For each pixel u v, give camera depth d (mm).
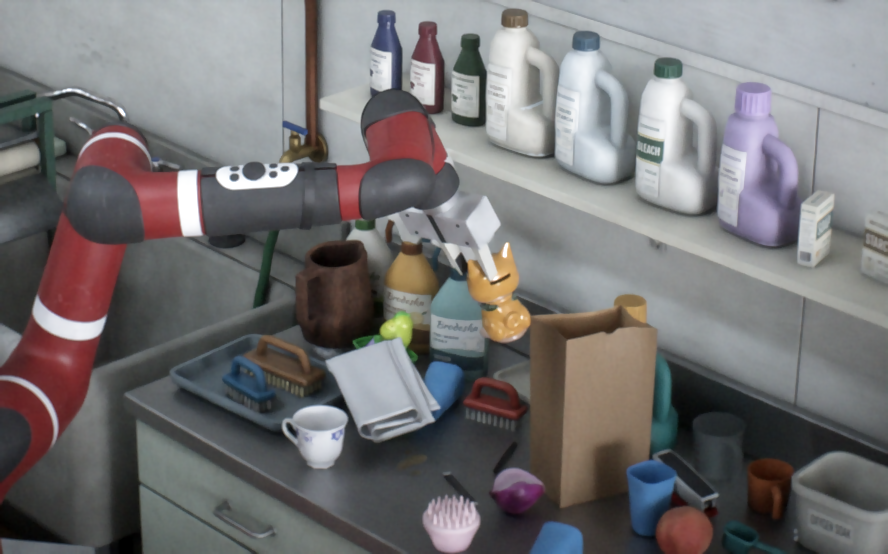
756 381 3577
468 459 3579
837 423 3472
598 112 3565
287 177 3024
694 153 3470
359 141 4164
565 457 3416
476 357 3817
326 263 3952
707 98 3530
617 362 3411
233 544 3661
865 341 3399
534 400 3475
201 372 3835
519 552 3313
